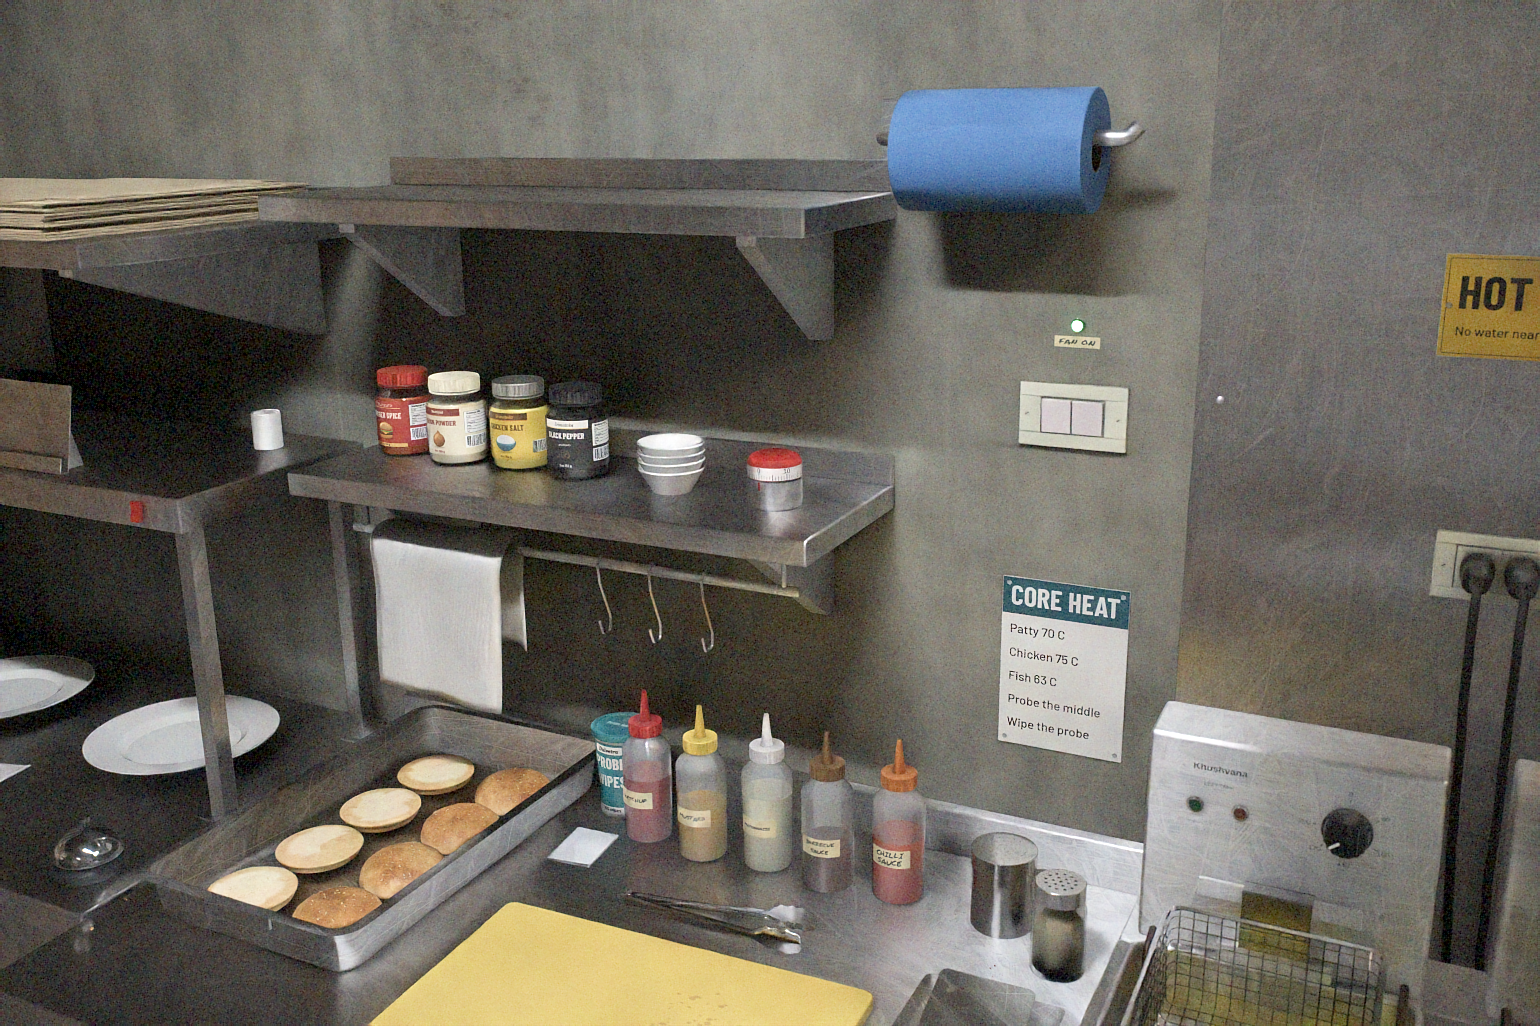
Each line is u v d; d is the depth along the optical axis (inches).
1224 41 55.80
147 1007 58.71
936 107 56.88
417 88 73.52
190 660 92.73
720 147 66.68
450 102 72.82
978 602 66.58
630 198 61.35
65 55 84.18
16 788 77.88
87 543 94.44
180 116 81.32
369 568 83.52
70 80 84.51
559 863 69.34
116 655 96.01
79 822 68.56
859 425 67.05
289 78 77.10
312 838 70.20
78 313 89.26
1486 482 55.53
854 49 62.62
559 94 69.84
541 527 64.42
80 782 78.46
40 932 70.73
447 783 75.81
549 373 74.28
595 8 67.79
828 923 63.95
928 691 68.94
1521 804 46.57
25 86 86.33
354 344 79.75
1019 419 63.17
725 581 63.75
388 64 73.96
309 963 61.56
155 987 60.04
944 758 69.47
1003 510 64.88
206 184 74.31
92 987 60.11
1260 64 55.42
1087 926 63.41
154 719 84.75
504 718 79.61
